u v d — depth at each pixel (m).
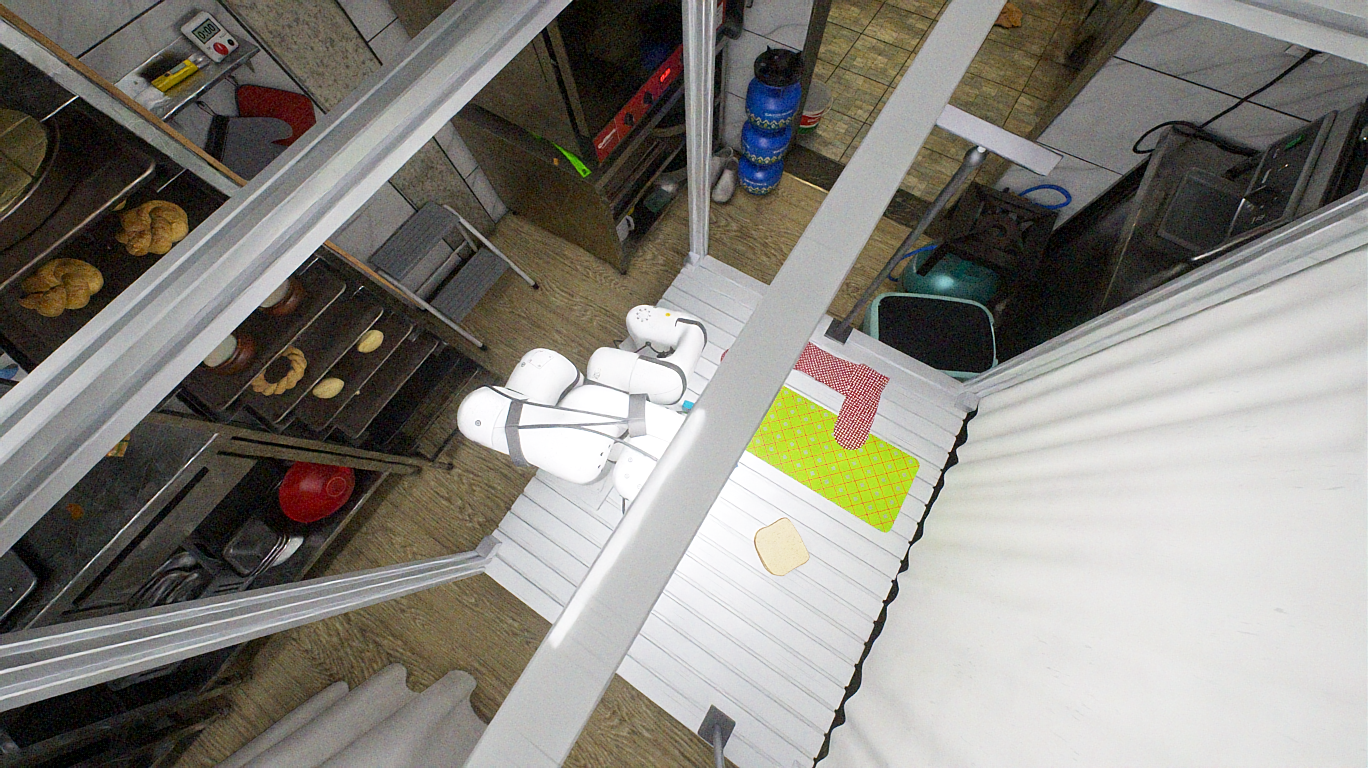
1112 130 1.376
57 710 1.423
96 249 0.807
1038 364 0.860
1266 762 0.326
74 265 0.748
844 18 2.650
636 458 0.484
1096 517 0.580
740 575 0.973
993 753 0.531
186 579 1.461
